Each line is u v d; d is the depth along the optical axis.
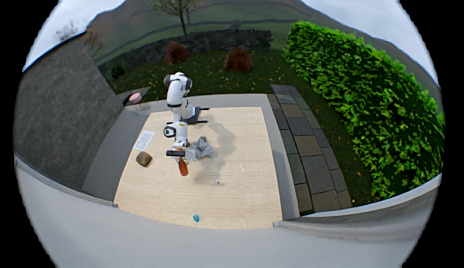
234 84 3.666
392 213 0.189
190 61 5.586
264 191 0.857
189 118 1.343
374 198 1.284
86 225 0.162
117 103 2.844
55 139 0.987
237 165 1.005
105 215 0.362
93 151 2.013
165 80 0.740
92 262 0.058
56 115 0.993
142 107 3.054
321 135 2.310
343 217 0.566
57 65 0.762
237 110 1.423
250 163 1.010
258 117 1.339
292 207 1.432
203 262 0.195
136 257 0.142
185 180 0.936
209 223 0.731
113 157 2.033
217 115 1.385
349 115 2.306
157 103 3.090
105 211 0.439
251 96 3.006
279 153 1.983
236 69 4.275
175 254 0.216
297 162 1.977
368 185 1.461
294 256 0.191
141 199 0.819
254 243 0.355
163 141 1.192
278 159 1.916
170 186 0.902
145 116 2.780
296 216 1.346
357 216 0.439
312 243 0.242
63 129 1.188
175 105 0.737
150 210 0.769
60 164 1.064
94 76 1.861
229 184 0.908
